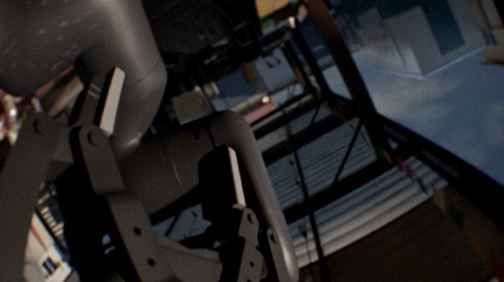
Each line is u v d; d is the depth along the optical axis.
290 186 3.726
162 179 0.259
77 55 0.196
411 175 1.627
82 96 0.094
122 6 0.198
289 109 8.856
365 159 3.211
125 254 0.065
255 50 8.428
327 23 2.180
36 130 0.060
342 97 6.362
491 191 1.541
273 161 4.738
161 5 3.151
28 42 0.153
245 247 0.111
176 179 0.260
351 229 2.234
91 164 0.074
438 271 1.338
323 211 2.736
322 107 6.669
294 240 2.602
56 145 0.070
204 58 8.317
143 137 0.294
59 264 5.275
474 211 1.530
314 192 3.204
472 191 1.582
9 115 1.026
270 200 0.250
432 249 1.508
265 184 0.256
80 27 0.179
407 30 4.403
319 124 5.605
